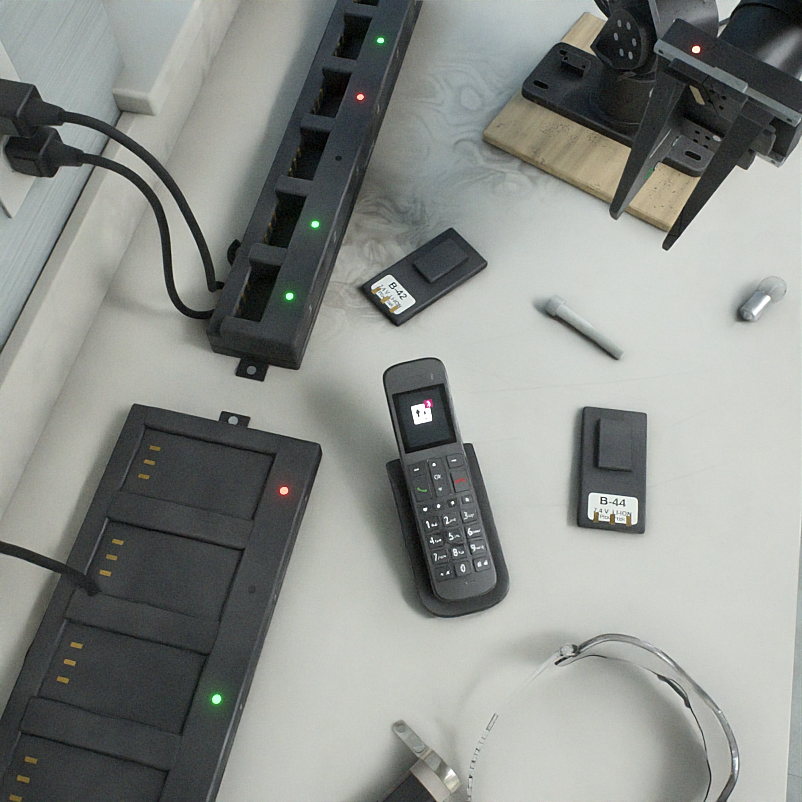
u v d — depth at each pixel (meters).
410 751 0.622
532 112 0.862
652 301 0.781
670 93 0.574
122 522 0.678
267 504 0.680
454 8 0.941
